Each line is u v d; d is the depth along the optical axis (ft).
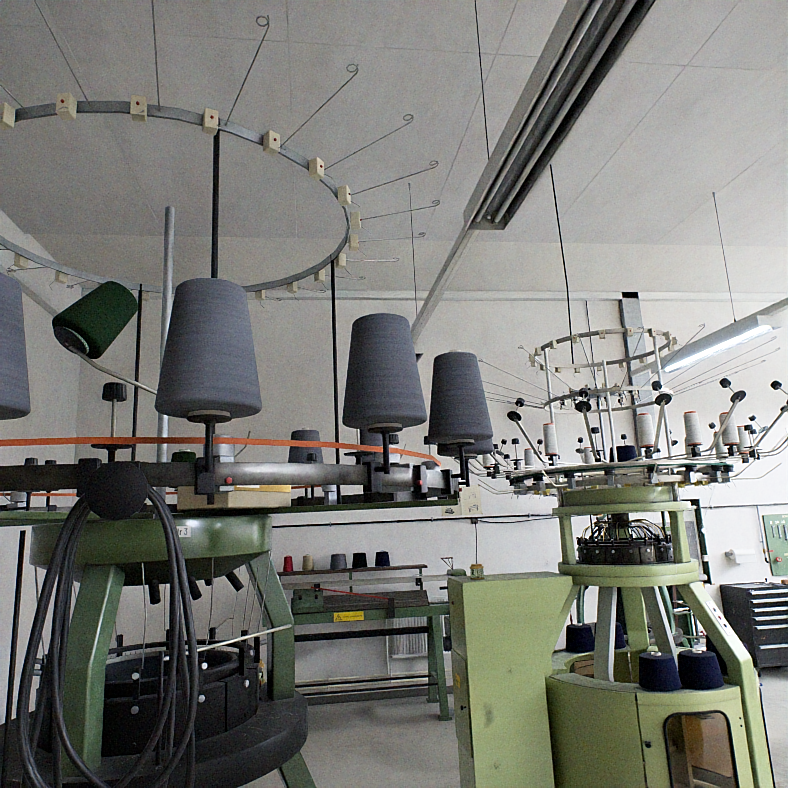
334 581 20.825
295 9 10.876
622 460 14.987
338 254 7.724
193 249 20.401
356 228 6.852
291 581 22.205
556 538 23.789
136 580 5.383
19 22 10.890
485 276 23.816
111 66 12.014
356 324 4.262
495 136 14.778
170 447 22.649
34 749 2.749
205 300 3.422
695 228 20.144
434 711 20.123
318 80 12.645
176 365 3.316
